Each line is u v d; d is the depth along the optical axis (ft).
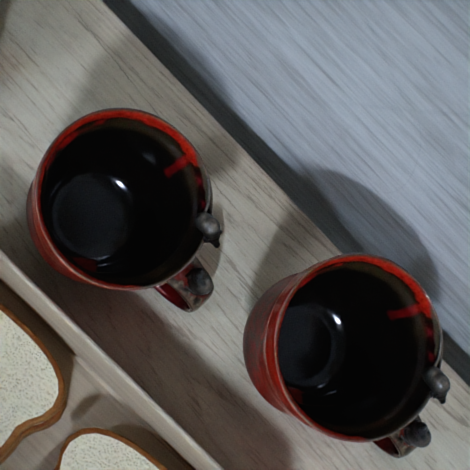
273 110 2.233
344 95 1.934
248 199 2.234
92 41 2.309
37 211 1.840
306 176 2.332
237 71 2.245
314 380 2.108
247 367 1.999
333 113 2.019
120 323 2.131
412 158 1.890
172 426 1.889
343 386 2.098
